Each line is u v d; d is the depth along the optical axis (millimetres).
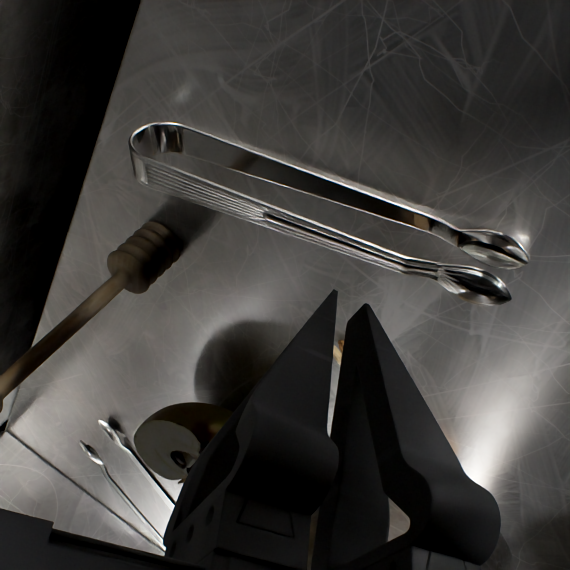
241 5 191
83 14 227
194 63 213
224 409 331
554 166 181
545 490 277
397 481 153
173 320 319
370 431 183
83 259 319
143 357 356
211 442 167
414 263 196
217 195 213
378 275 238
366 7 175
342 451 180
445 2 166
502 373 243
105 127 251
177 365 346
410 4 170
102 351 373
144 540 560
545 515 288
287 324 281
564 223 191
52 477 543
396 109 191
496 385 248
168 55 215
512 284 214
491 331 232
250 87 209
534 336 224
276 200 236
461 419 271
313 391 152
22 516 109
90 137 310
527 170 186
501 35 165
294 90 202
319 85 197
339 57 188
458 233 206
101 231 297
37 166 284
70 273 333
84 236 305
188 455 335
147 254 264
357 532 177
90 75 265
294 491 129
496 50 168
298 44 192
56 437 499
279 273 261
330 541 174
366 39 181
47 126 265
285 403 145
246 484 127
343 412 184
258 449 126
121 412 416
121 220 285
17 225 312
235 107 217
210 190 214
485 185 195
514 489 286
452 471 158
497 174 191
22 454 538
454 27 169
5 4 188
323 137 209
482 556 146
